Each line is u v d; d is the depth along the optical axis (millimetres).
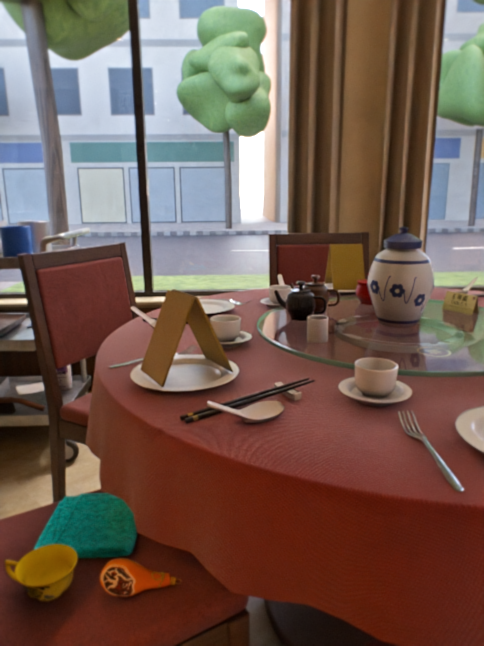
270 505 636
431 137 2382
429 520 567
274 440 710
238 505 656
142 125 2442
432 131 2378
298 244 2197
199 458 695
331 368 999
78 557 902
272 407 798
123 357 1077
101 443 923
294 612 1308
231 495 663
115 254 1808
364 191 2464
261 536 645
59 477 1636
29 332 2165
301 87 2301
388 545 581
